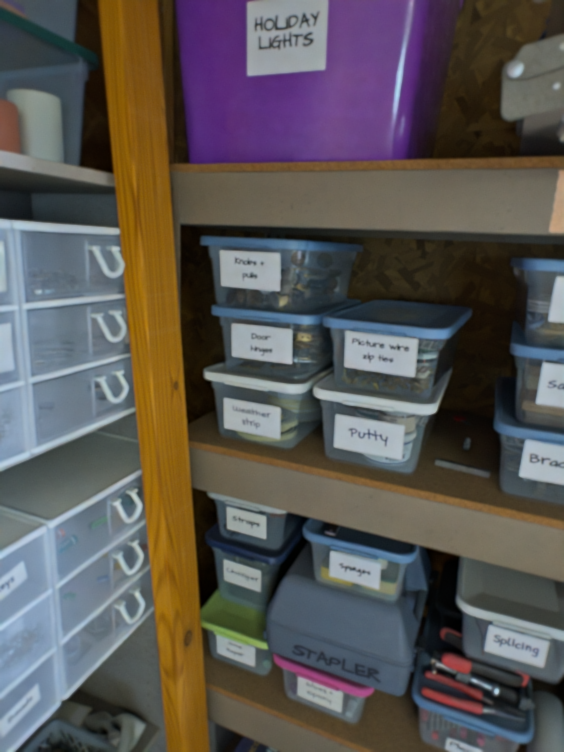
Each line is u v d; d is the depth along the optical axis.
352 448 0.868
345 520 0.863
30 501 0.750
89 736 1.019
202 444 0.947
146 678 1.138
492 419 1.163
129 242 0.764
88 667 0.818
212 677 1.086
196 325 1.470
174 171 0.852
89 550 0.792
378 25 0.725
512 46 1.036
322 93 0.778
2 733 0.667
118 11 0.692
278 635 0.985
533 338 0.775
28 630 0.685
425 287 1.201
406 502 0.813
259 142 0.835
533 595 0.894
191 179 0.843
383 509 0.831
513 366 1.161
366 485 0.835
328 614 0.946
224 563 1.119
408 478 0.841
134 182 0.739
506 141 1.075
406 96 0.743
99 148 1.151
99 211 0.924
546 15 1.004
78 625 0.776
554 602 0.878
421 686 0.943
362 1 0.724
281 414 0.987
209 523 1.604
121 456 0.919
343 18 0.739
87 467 0.869
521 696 0.896
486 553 0.780
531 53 0.478
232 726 1.069
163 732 1.154
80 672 0.803
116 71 0.713
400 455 0.838
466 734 0.940
